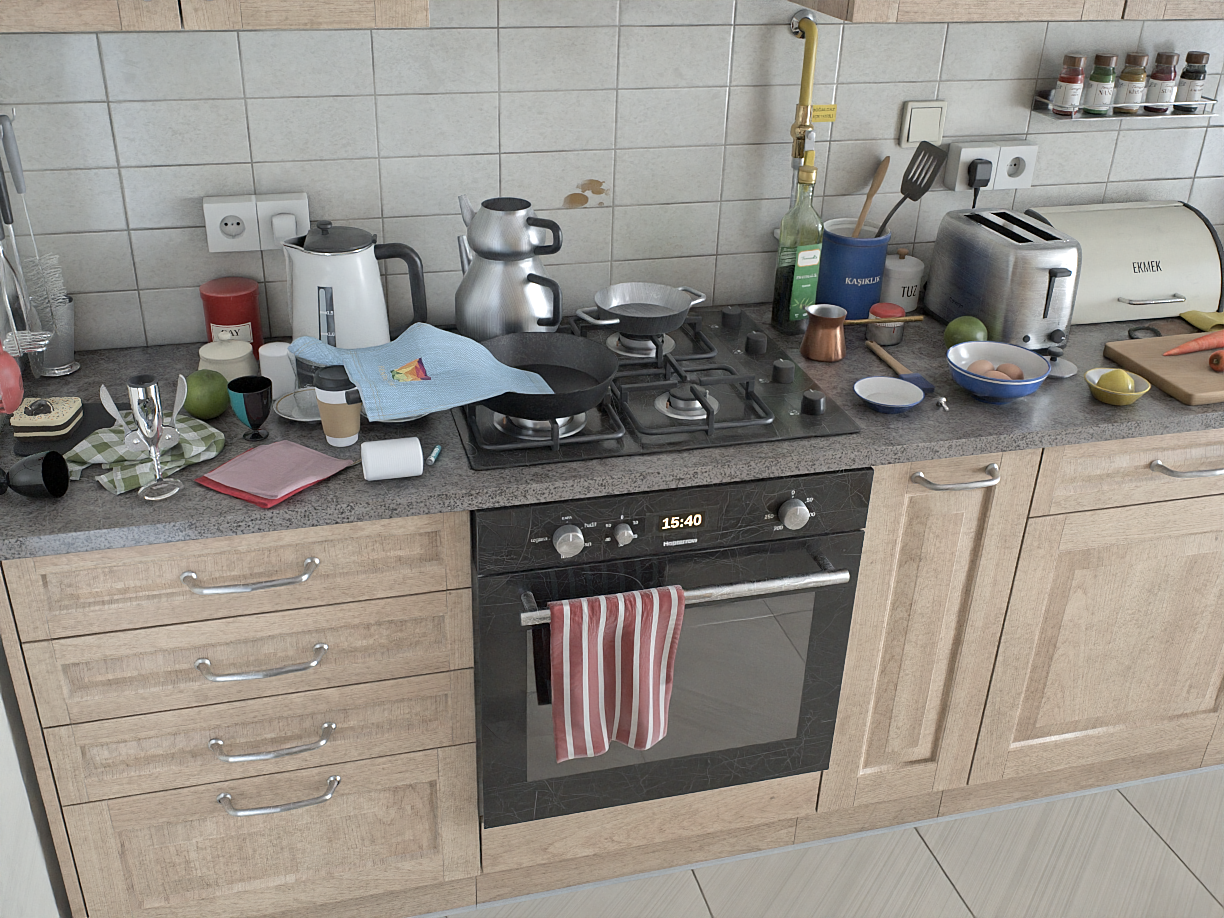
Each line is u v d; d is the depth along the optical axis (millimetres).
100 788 1716
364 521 1626
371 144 1950
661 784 1967
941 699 2094
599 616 1689
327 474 1621
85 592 1569
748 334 2040
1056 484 1921
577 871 2140
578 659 1705
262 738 1750
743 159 2129
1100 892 2191
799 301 2097
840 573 1781
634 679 1743
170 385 1877
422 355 1694
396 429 1765
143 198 1898
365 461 1595
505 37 1927
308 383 1883
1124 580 2064
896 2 1723
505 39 1928
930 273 2214
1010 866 2240
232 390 1706
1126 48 2222
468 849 1957
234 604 1633
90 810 1729
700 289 2226
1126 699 2212
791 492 1758
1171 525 2030
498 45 1930
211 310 1909
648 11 1966
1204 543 2078
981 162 2183
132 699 1661
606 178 2079
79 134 1831
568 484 1647
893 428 1814
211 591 1567
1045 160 2288
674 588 1720
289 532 1604
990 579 1979
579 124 2023
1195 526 2046
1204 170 2393
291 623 1671
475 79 1945
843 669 1952
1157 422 1873
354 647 1719
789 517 1751
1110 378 1908
